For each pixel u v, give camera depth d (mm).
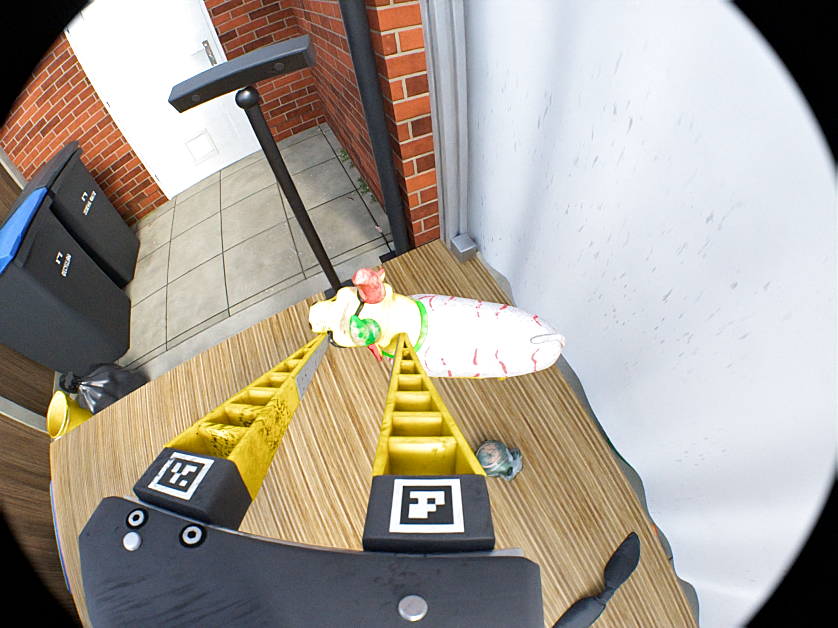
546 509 430
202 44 1455
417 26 676
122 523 58
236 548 60
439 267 660
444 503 80
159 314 1663
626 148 232
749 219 150
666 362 294
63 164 1104
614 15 151
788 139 91
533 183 406
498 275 1514
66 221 1210
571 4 180
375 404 542
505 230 537
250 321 1549
